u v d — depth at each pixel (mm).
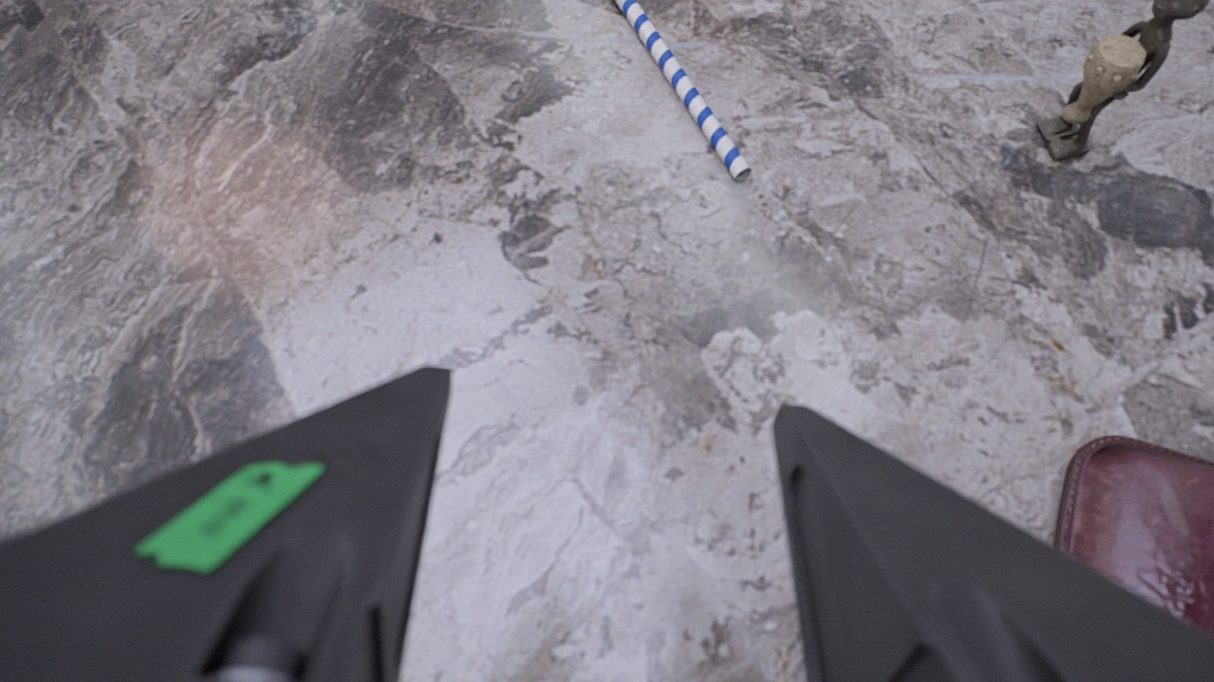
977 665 75
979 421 232
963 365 238
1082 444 229
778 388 236
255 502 76
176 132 271
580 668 208
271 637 66
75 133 271
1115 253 252
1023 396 235
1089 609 80
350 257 253
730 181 263
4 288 250
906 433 231
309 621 68
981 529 92
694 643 210
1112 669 72
